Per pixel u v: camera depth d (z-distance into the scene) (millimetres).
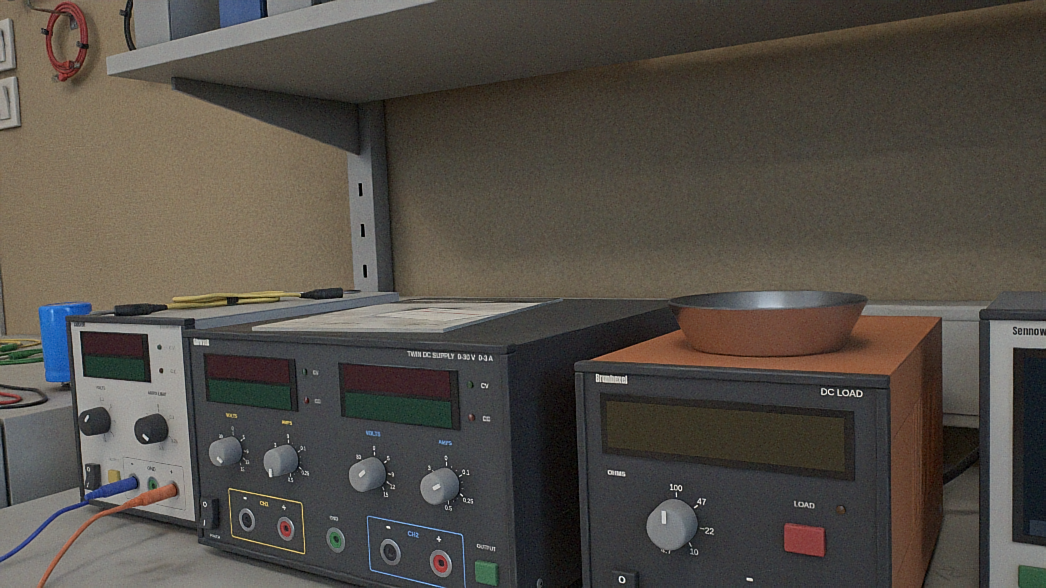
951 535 582
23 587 558
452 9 616
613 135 896
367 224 1044
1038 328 432
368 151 1034
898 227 757
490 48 754
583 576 451
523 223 964
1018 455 441
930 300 738
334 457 525
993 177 715
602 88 898
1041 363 431
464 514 473
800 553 389
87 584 559
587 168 916
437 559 487
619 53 799
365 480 491
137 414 664
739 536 406
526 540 465
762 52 807
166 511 655
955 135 727
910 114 744
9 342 1399
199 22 782
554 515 491
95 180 1393
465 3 602
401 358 488
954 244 735
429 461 484
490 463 460
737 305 523
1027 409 436
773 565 399
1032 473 437
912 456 446
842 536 381
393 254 1070
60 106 1428
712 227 848
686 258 865
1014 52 699
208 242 1256
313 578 554
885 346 459
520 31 694
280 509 556
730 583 411
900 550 409
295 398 537
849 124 771
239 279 1227
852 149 772
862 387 370
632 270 898
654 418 422
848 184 776
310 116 971
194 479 599
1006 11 699
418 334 518
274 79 856
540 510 477
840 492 380
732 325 436
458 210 1011
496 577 462
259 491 566
